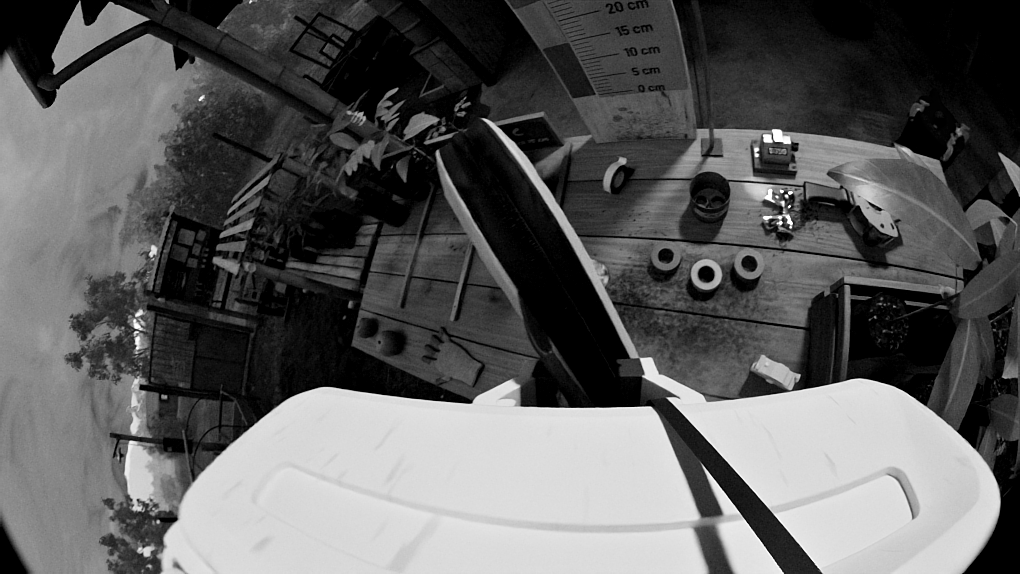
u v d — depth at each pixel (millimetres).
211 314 8323
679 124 585
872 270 341
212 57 831
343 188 796
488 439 70
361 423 78
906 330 190
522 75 2177
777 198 476
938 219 75
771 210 491
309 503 52
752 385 455
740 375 473
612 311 141
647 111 582
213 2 1456
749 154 531
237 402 2277
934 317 187
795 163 452
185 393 3378
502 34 2300
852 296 318
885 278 319
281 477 58
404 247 1088
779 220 467
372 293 1136
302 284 1364
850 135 838
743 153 540
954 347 69
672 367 551
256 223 2162
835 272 394
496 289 825
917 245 267
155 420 7270
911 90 508
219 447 3078
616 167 635
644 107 573
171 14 506
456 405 86
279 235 1616
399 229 1133
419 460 64
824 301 348
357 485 56
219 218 9876
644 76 488
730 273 524
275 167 1261
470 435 72
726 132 568
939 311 194
